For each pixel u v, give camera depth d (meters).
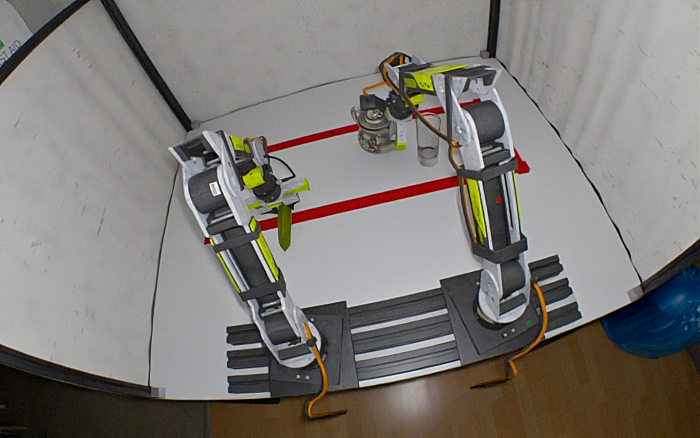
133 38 0.832
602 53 0.532
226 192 0.401
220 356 0.702
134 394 0.593
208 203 0.405
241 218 0.423
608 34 0.486
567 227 0.685
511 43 0.934
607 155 0.634
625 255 0.603
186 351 0.723
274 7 0.888
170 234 0.940
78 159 0.620
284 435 1.273
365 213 0.832
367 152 0.942
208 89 1.105
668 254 0.460
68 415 1.442
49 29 0.473
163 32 0.873
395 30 1.012
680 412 0.797
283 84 1.148
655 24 0.339
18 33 0.468
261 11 0.891
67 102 0.586
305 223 0.854
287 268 0.794
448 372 1.292
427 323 0.615
